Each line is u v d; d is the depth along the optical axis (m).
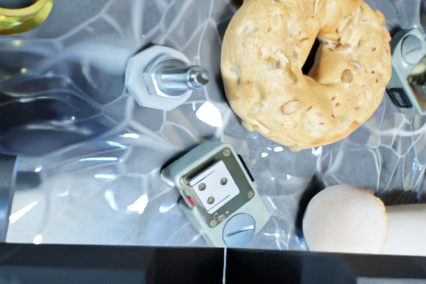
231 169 0.184
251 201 0.194
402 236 0.222
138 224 0.181
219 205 0.178
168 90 0.163
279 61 0.170
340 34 0.201
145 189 0.181
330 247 0.209
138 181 0.178
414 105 0.252
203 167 0.176
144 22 0.170
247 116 0.185
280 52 0.168
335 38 0.204
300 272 0.053
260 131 0.192
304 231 0.226
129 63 0.165
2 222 0.121
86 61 0.160
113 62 0.165
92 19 0.159
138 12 0.168
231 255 0.096
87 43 0.159
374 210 0.201
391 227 0.219
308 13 0.178
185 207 0.183
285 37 0.169
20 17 0.129
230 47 0.174
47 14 0.147
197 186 0.170
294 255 0.055
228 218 0.188
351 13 0.198
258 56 0.168
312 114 0.186
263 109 0.178
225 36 0.179
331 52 0.206
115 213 0.175
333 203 0.212
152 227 0.185
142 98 0.165
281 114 0.179
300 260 0.053
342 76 0.200
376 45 0.204
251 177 0.194
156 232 0.187
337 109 0.197
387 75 0.211
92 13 0.159
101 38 0.162
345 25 0.195
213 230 0.184
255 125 0.188
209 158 0.177
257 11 0.169
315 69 0.207
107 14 0.162
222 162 0.175
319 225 0.214
